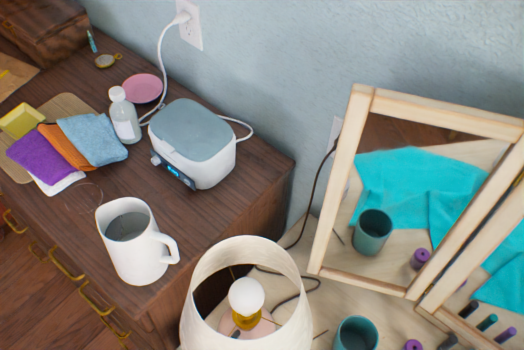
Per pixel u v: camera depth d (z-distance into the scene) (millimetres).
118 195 966
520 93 611
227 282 1185
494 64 611
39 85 1144
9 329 1695
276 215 1194
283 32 842
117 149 1007
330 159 992
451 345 905
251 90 1025
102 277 861
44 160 964
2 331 1689
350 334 971
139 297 842
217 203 963
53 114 1084
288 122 1008
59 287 1801
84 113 1089
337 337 884
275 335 674
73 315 1740
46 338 1685
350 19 724
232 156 964
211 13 947
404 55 699
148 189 977
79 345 1677
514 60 588
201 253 899
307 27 795
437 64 671
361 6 695
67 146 980
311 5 758
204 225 932
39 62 1169
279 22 833
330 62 811
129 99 1094
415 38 668
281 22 829
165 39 1132
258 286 734
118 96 938
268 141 1113
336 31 758
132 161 1018
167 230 922
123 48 1232
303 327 755
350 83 811
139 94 1129
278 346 702
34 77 1160
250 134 1068
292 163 1031
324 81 851
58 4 1167
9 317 1722
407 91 739
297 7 781
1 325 1702
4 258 1861
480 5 572
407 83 729
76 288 1803
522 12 541
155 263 819
